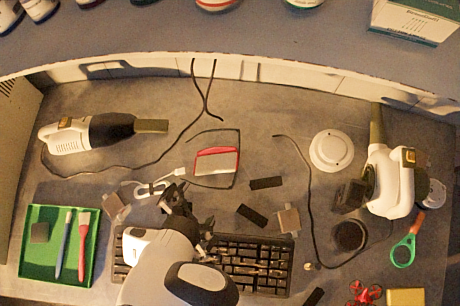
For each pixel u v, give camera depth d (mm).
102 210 826
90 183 812
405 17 389
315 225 952
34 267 791
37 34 319
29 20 304
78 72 711
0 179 646
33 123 733
